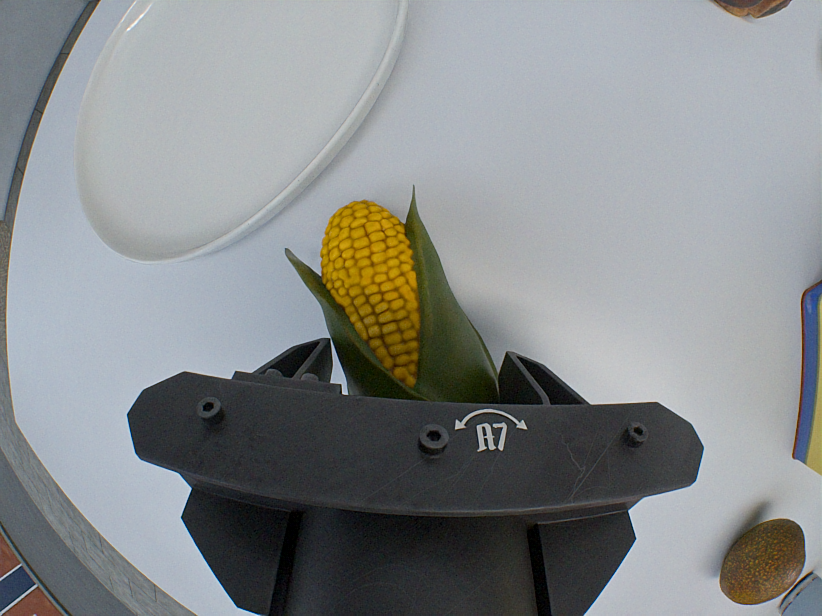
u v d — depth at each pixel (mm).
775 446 150
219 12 153
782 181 132
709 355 153
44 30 797
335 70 150
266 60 154
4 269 1286
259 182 161
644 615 177
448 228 163
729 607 167
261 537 60
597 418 57
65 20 908
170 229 171
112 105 169
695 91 136
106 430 214
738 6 102
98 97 165
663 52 135
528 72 149
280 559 57
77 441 227
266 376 64
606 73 143
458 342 120
